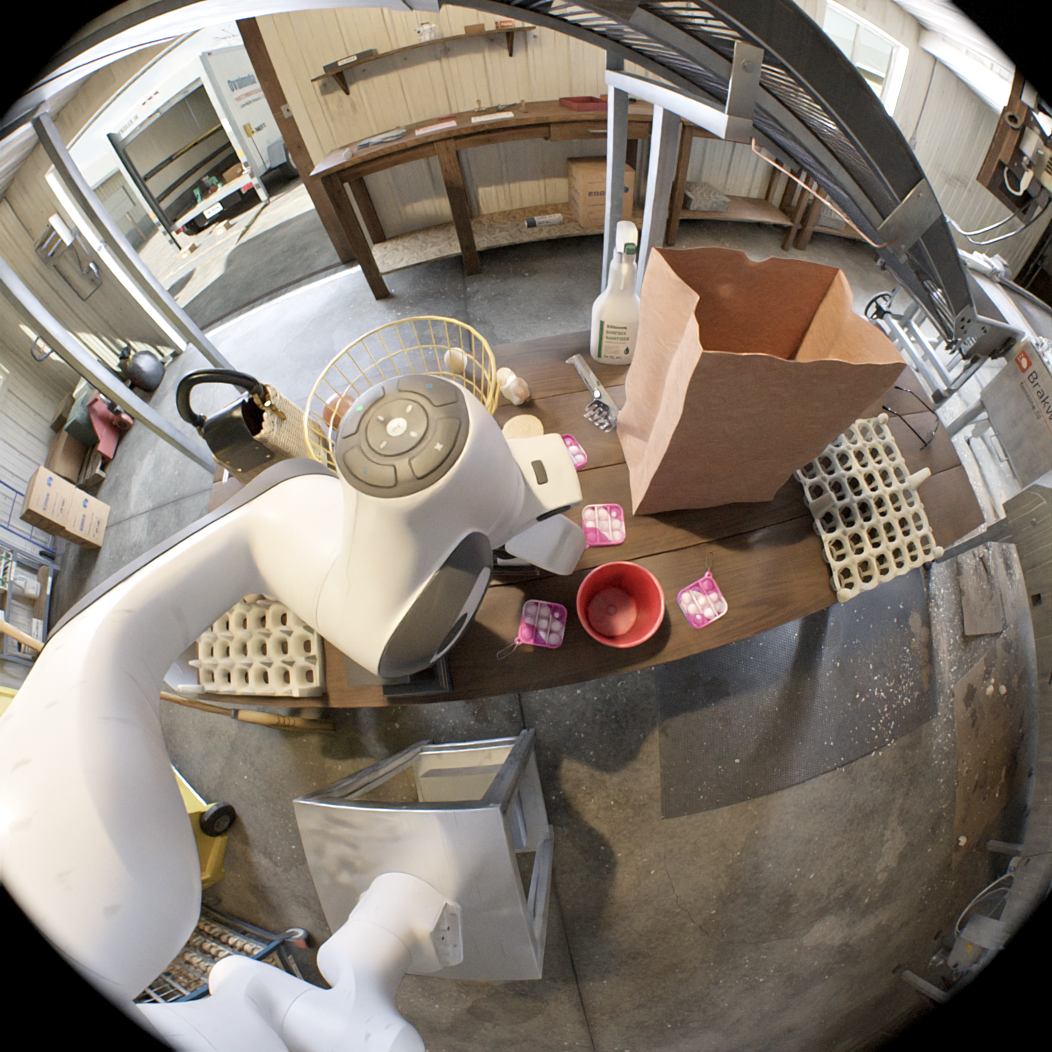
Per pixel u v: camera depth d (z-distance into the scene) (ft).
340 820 1.493
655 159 1.541
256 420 1.937
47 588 4.548
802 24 0.374
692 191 5.825
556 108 4.139
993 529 2.382
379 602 0.595
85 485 5.847
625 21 0.606
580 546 1.219
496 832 1.461
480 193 6.325
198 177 11.098
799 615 1.622
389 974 0.653
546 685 1.641
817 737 3.189
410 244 6.475
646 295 1.202
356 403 0.588
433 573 0.637
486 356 2.430
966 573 3.497
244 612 1.811
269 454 1.758
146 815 0.176
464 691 1.657
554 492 1.005
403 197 6.040
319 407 2.421
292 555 0.640
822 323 1.196
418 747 3.250
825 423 1.130
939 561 3.407
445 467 0.542
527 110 4.041
